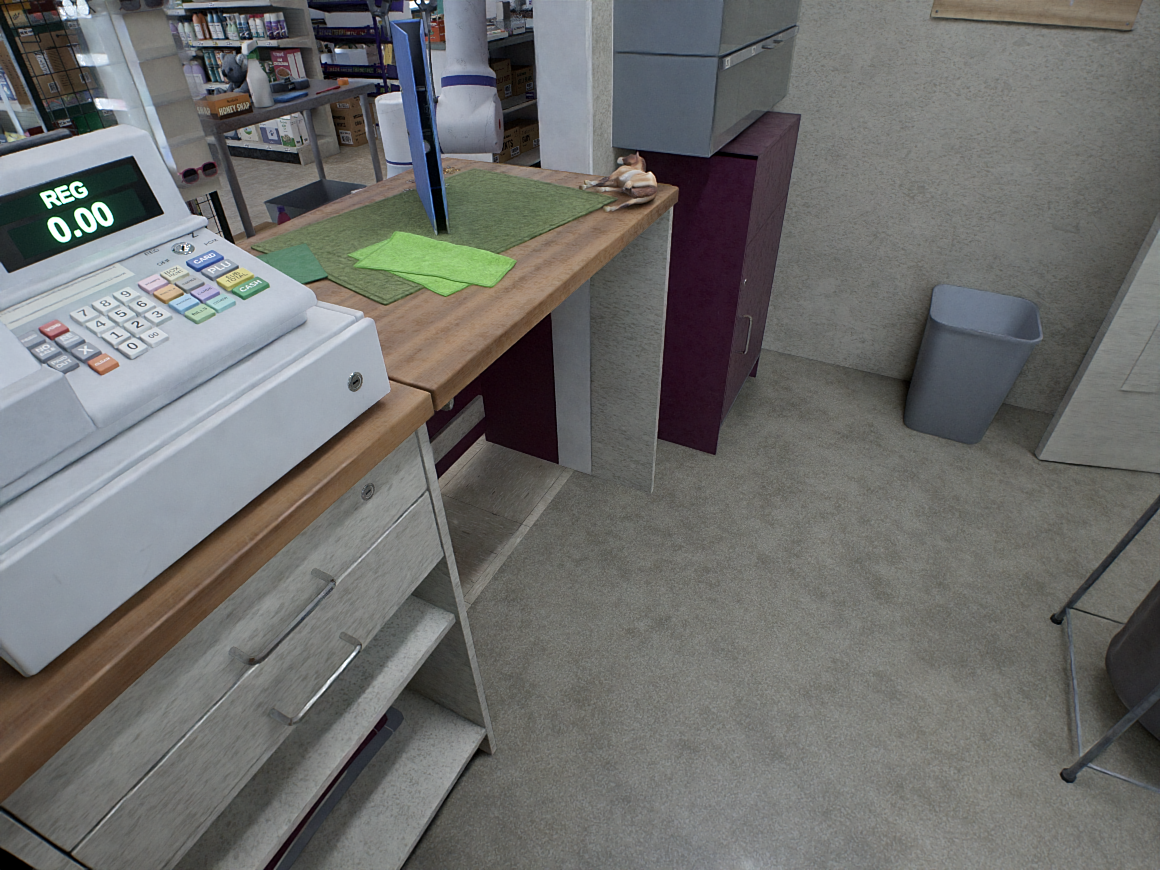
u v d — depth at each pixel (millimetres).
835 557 1709
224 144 2378
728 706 1385
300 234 1161
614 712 1381
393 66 5468
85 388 483
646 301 1548
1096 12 1555
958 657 1458
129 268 585
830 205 2154
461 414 1896
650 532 1800
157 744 547
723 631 1537
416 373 780
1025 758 1267
